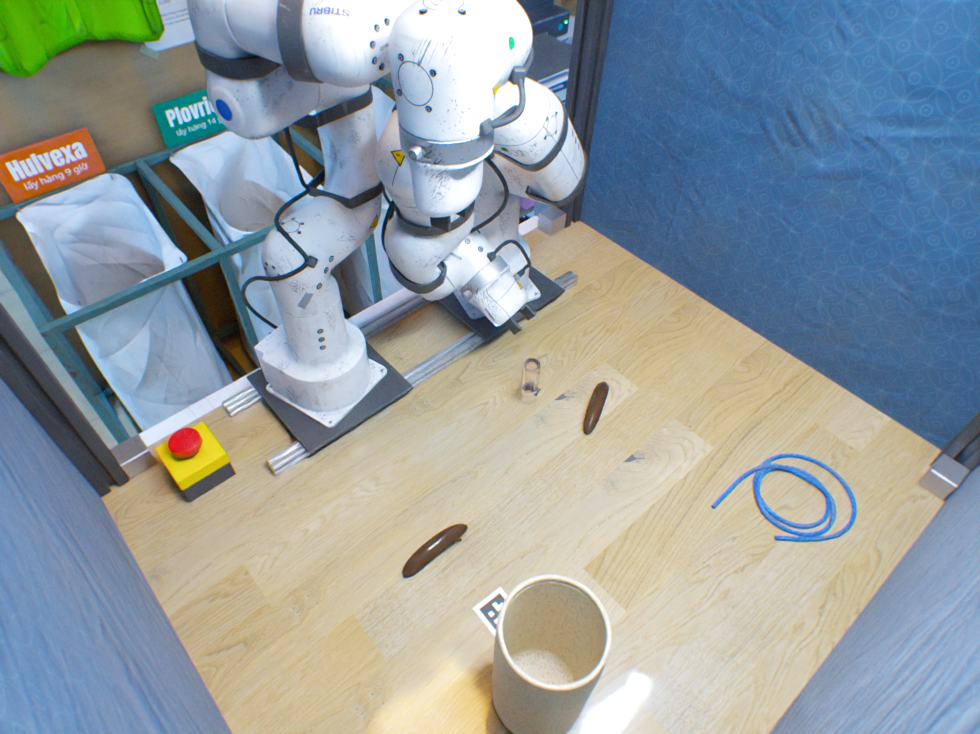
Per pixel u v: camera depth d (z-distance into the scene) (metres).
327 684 0.726
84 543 0.561
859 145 0.813
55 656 0.314
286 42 0.501
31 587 0.345
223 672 0.733
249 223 2.018
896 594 0.660
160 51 1.612
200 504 0.870
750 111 0.899
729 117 0.928
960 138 0.728
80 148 1.599
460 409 0.975
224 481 0.893
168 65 1.643
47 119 1.540
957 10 0.674
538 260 1.199
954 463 0.877
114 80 1.584
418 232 0.796
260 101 0.605
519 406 0.980
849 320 0.942
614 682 0.729
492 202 0.944
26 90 1.479
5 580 0.313
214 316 2.196
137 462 0.883
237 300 1.573
